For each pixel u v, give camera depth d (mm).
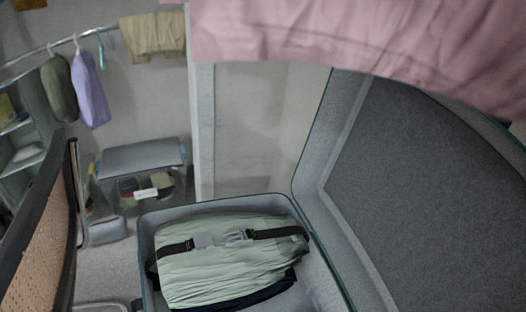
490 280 219
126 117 1186
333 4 65
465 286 261
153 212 546
